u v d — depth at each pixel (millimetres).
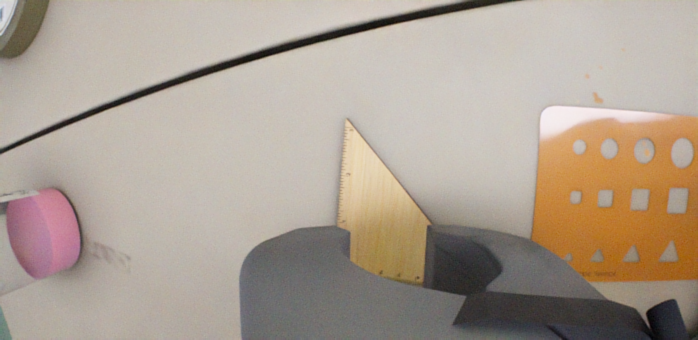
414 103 199
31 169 276
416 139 201
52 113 262
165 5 227
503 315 58
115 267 261
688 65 161
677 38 161
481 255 98
